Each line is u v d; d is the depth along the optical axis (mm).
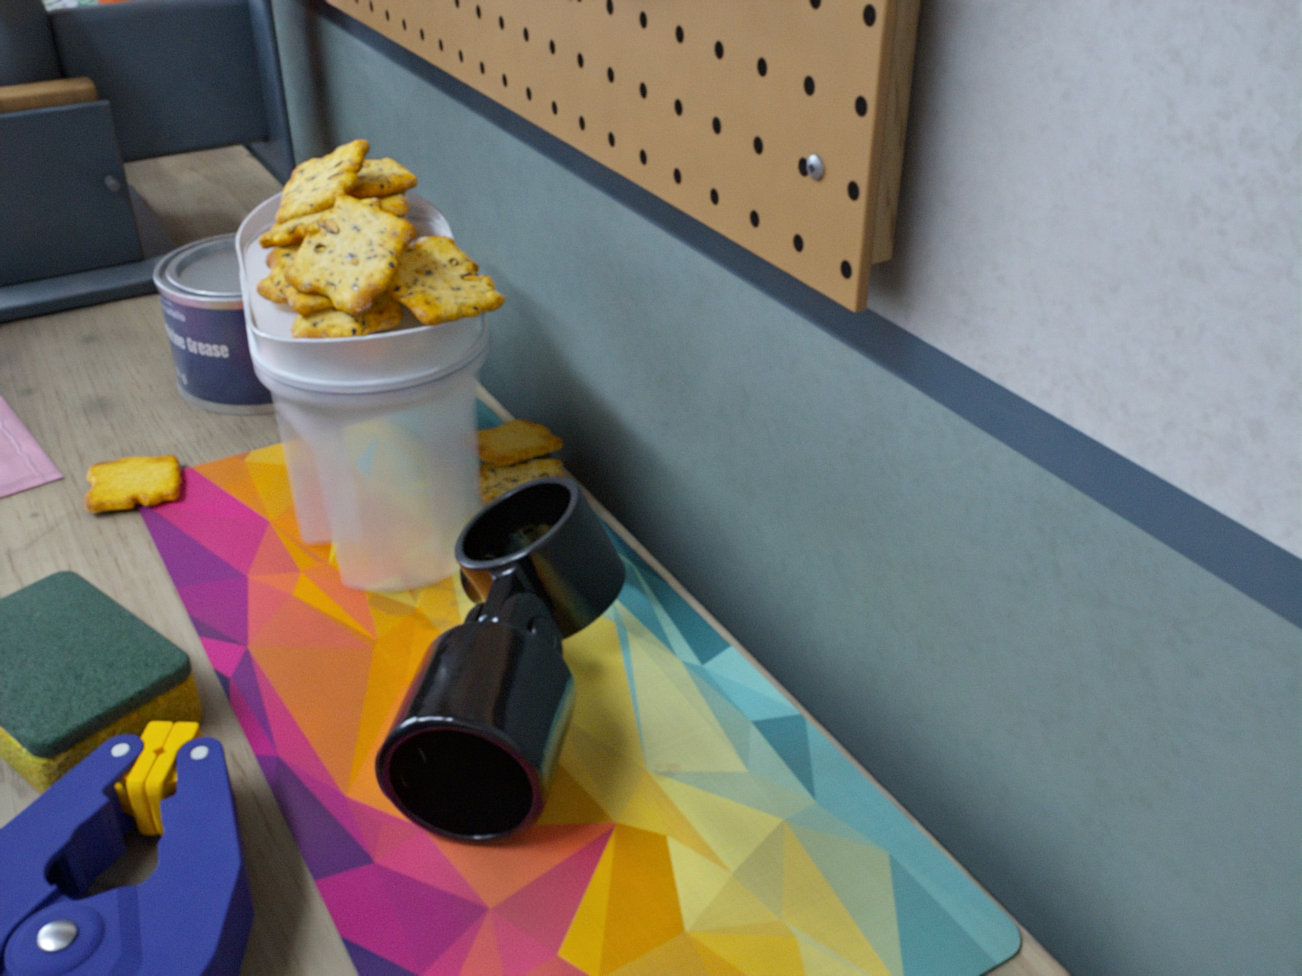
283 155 909
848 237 394
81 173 825
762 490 527
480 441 667
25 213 819
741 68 420
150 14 854
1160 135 313
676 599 570
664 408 584
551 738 438
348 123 888
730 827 457
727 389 529
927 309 406
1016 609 407
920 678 464
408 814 445
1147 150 317
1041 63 339
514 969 407
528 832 455
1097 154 331
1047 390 370
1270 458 310
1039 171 350
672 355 563
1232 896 359
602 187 579
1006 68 350
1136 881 392
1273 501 313
